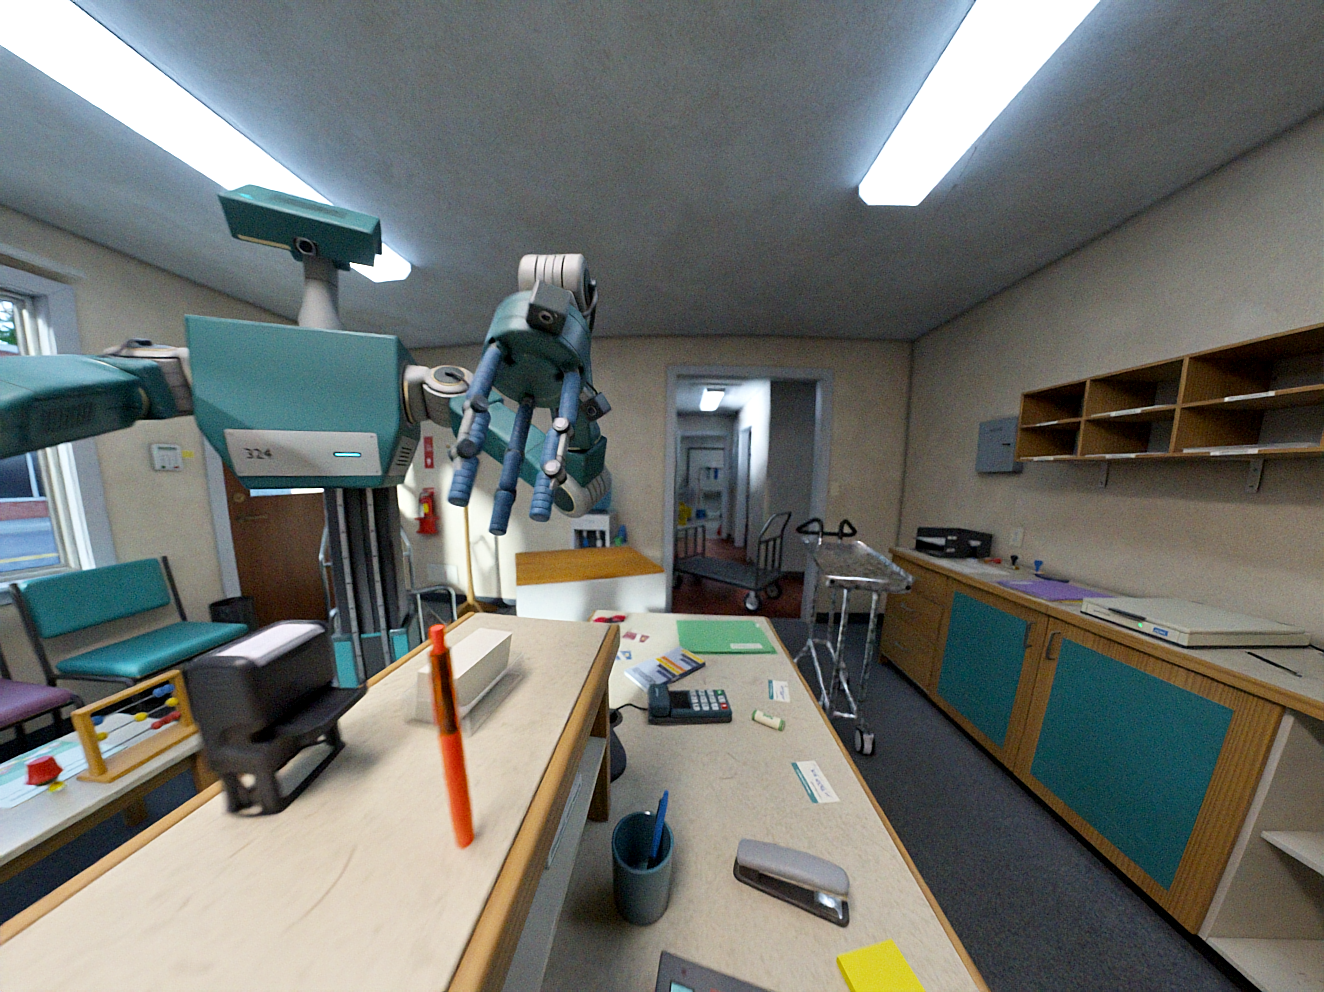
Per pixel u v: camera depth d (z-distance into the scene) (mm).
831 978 325
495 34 745
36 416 303
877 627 2815
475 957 136
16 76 748
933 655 1725
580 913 386
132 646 1359
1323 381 781
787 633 2747
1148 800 828
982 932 822
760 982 324
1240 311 929
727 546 6124
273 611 2222
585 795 390
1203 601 1007
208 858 164
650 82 860
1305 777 634
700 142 1040
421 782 225
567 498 565
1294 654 756
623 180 1203
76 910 136
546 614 1627
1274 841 640
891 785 1307
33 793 727
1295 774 635
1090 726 984
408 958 134
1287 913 678
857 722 1366
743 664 988
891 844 463
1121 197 1103
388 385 555
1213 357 872
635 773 604
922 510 2483
